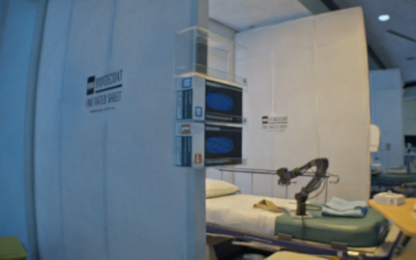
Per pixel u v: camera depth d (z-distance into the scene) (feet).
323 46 10.783
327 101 10.654
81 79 5.089
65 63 5.665
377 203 5.189
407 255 9.173
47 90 6.331
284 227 6.286
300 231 6.046
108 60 4.468
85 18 5.212
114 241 4.186
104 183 4.374
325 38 10.739
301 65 11.360
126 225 3.983
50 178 5.975
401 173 14.565
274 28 12.165
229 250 8.564
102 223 4.416
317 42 10.945
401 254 9.357
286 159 11.624
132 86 3.995
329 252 5.373
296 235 6.098
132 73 4.013
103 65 4.564
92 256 4.668
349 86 10.137
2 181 6.152
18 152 6.521
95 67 4.748
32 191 6.742
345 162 10.132
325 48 10.737
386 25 15.724
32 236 6.626
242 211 7.079
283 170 6.898
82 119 4.960
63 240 5.501
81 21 5.322
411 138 19.961
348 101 10.150
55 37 6.270
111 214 4.238
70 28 5.666
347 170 10.069
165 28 3.613
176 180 3.355
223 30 12.915
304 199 6.476
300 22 11.411
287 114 11.681
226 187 9.154
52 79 6.144
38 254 6.692
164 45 3.603
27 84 6.718
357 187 9.796
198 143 2.856
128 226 3.952
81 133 4.964
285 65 11.803
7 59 6.271
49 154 6.038
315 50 10.991
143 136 3.782
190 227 3.182
